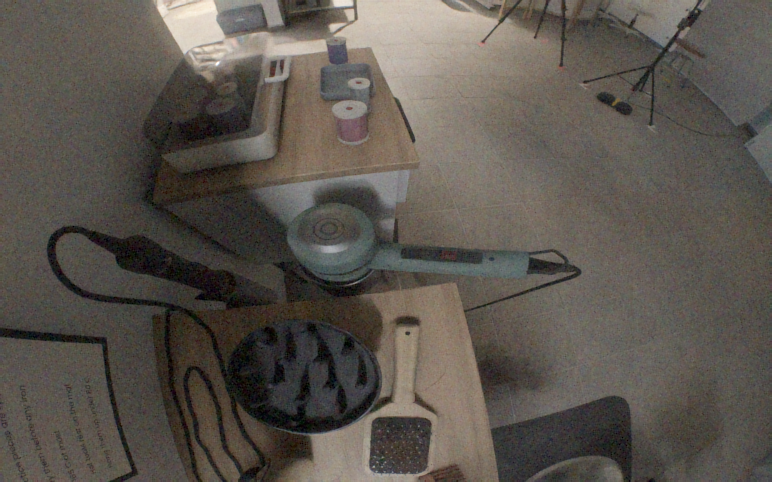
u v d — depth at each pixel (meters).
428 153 1.449
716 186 1.414
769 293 1.122
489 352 1.105
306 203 0.493
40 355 0.179
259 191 0.430
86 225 0.292
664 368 1.030
